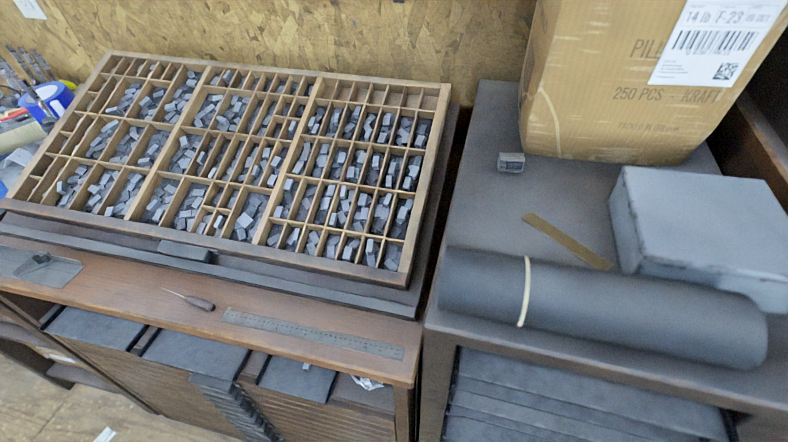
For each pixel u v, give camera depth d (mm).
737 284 425
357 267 640
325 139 766
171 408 1237
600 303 394
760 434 443
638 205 479
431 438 776
